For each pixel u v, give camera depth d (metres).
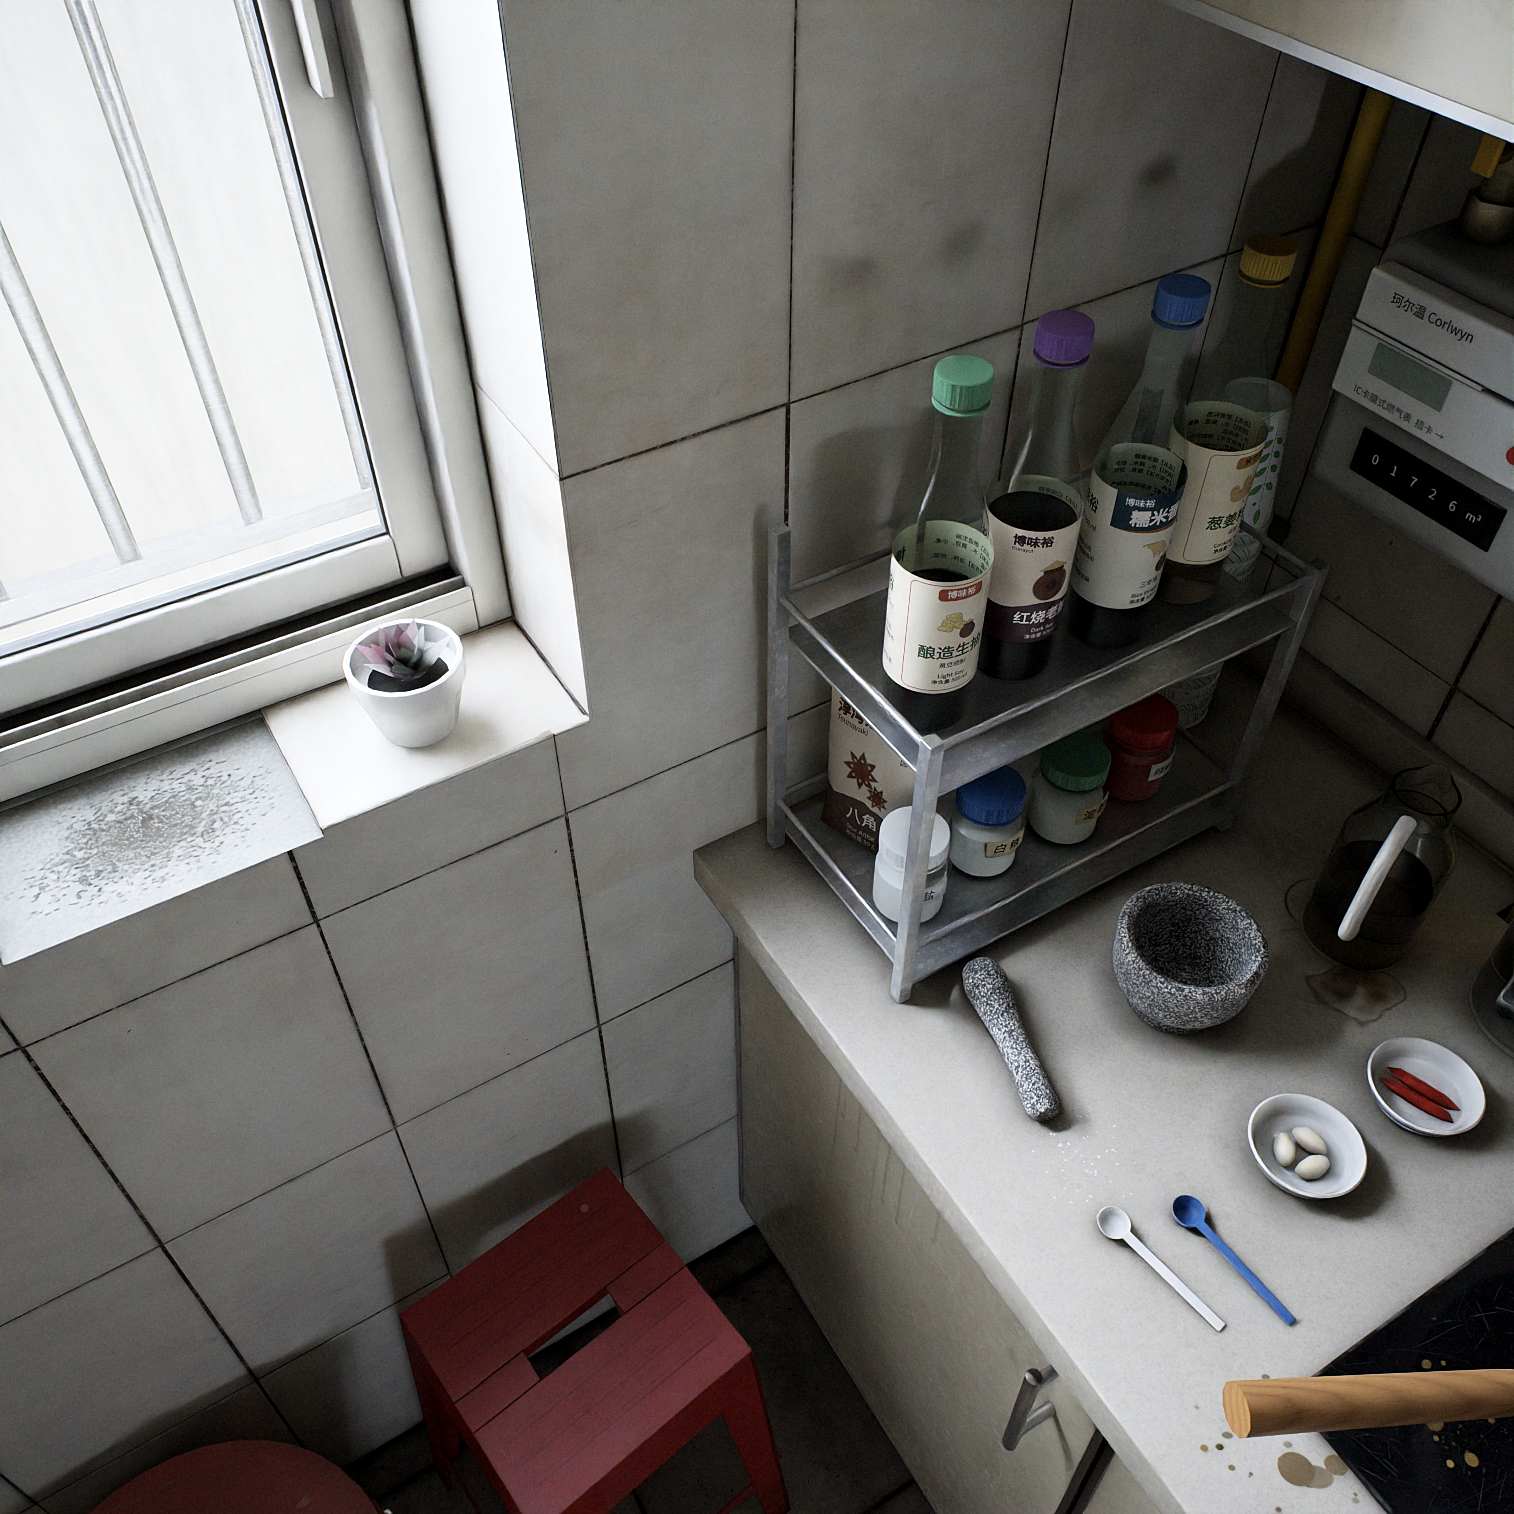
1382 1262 0.938
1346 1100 1.022
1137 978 1.017
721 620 1.029
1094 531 0.949
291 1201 1.206
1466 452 0.908
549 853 1.095
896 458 1.020
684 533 0.954
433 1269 1.415
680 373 0.866
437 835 1.013
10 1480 1.247
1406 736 1.216
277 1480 1.268
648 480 0.907
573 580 0.927
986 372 0.779
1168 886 1.062
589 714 1.018
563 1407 1.208
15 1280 1.078
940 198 0.889
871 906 1.071
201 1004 0.995
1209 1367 0.889
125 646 0.979
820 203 0.842
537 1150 1.376
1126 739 1.154
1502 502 0.922
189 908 0.930
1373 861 0.988
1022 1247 0.944
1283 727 1.296
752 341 0.880
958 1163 0.987
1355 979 1.096
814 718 1.169
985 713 0.967
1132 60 0.903
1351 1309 0.916
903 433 1.007
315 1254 1.280
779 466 0.962
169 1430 1.338
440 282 0.895
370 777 0.982
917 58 0.815
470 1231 1.406
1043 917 1.141
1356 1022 1.069
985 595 0.881
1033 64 0.863
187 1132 1.075
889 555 1.086
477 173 0.787
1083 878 1.144
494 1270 1.292
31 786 0.971
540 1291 1.278
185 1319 1.234
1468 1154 0.993
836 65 0.790
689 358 0.862
